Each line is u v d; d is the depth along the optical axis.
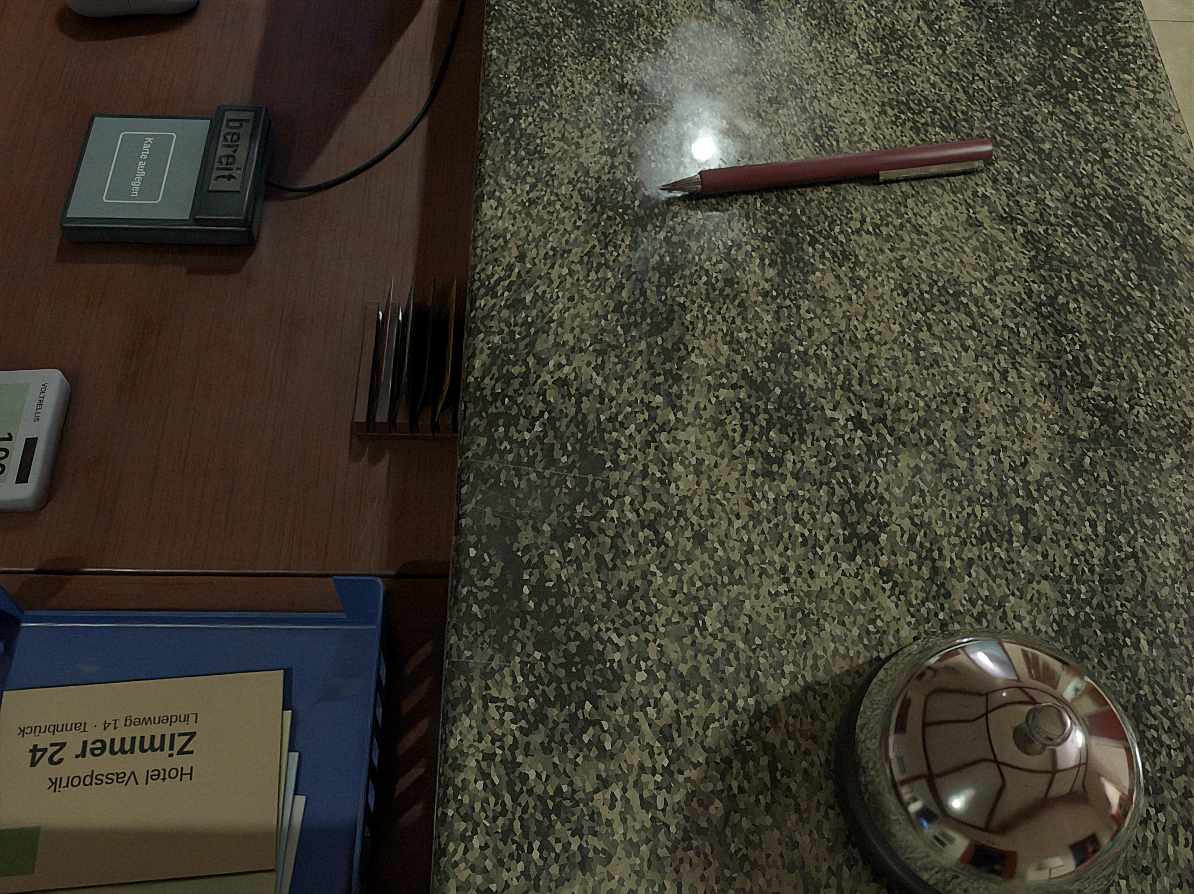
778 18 0.507
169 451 0.772
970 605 0.370
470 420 0.398
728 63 0.491
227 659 0.698
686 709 0.350
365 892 0.622
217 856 0.634
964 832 0.296
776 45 0.498
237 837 0.639
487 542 0.375
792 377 0.412
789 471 0.393
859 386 0.411
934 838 0.301
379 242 0.868
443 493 0.764
